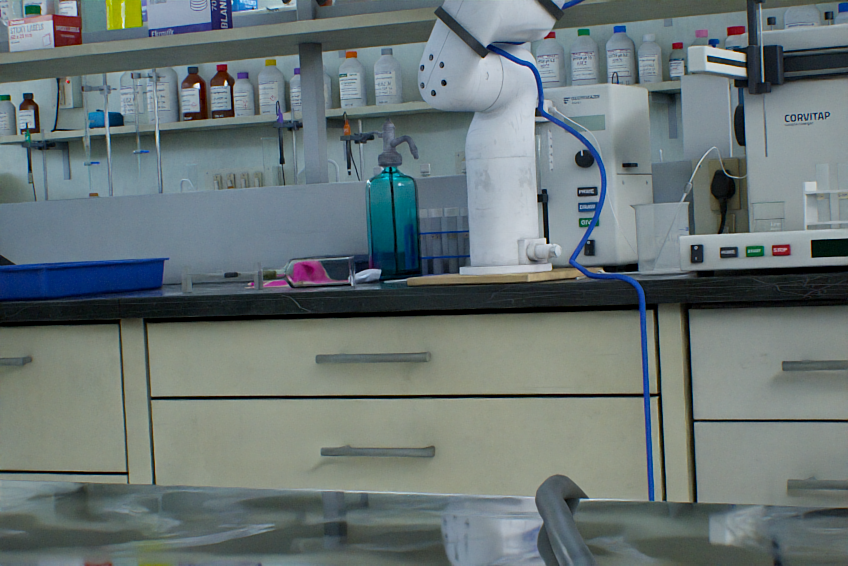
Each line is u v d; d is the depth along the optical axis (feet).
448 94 8.289
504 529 2.236
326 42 10.734
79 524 2.446
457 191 10.179
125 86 20.209
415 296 8.339
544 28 8.332
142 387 9.111
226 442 8.920
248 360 8.844
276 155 19.974
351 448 8.475
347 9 10.621
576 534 1.953
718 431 7.903
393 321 8.503
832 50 8.500
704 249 7.822
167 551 2.201
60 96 20.845
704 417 7.927
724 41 17.801
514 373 8.258
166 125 19.774
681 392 7.930
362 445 8.604
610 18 10.208
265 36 10.270
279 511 2.470
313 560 2.092
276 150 19.971
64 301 9.166
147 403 9.105
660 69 17.673
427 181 10.254
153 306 8.942
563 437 8.173
